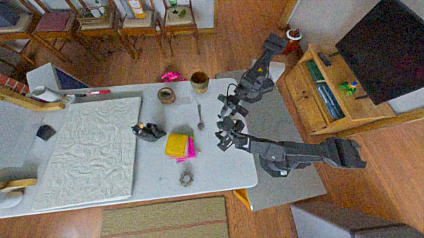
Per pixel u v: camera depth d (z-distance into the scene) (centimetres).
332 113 129.2
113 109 83.0
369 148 152.9
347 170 142.8
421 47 81.4
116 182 66.8
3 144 74.2
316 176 79.7
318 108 137.2
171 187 68.3
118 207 125.5
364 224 78.2
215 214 124.2
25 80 179.4
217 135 54.2
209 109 86.8
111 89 91.5
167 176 70.3
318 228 94.9
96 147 73.5
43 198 63.4
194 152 74.0
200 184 69.1
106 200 63.6
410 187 137.3
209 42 218.7
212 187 68.7
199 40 220.2
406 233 68.2
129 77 186.9
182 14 163.3
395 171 143.3
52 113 83.5
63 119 79.7
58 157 71.0
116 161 70.7
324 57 130.0
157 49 210.0
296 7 204.8
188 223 121.2
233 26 236.5
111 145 74.1
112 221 120.5
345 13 139.7
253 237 118.5
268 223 122.8
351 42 118.3
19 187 67.0
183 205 126.3
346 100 112.8
